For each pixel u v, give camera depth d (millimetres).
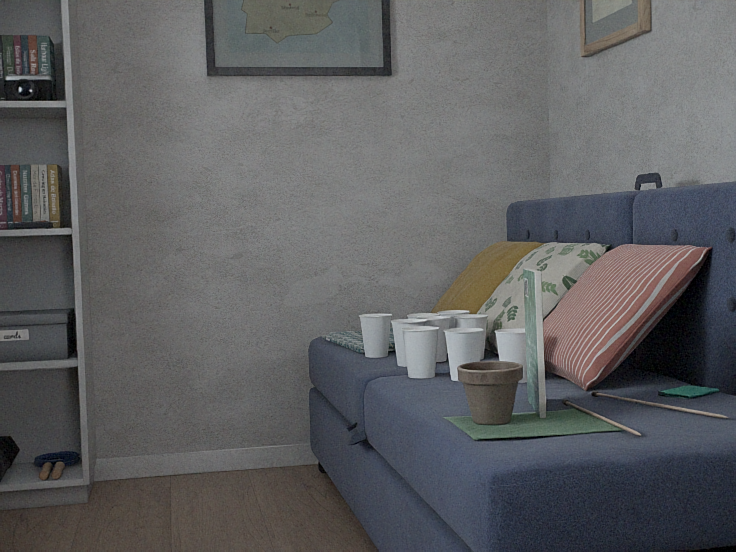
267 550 2488
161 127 3243
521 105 3475
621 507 1529
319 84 3336
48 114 3066
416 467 1883
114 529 2707
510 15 3453
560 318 2331
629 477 1532
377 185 3388
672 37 2637
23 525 2774
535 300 1803
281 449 3351
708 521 1558
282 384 3354
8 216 3002
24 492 2946
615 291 2199
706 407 1886
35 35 2996
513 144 3475
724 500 1562
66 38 2887
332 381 2830
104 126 3208
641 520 1537
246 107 3292
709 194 2161
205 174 3276
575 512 1515
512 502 1495
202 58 3258
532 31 3471
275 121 3313
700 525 1556
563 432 1683
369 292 3398
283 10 3290
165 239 3260
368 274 3395
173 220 3262
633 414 1841
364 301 3396
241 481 3178
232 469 3322
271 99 3307
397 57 3383
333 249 3368
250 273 3318
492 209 3470
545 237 3081
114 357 3245
